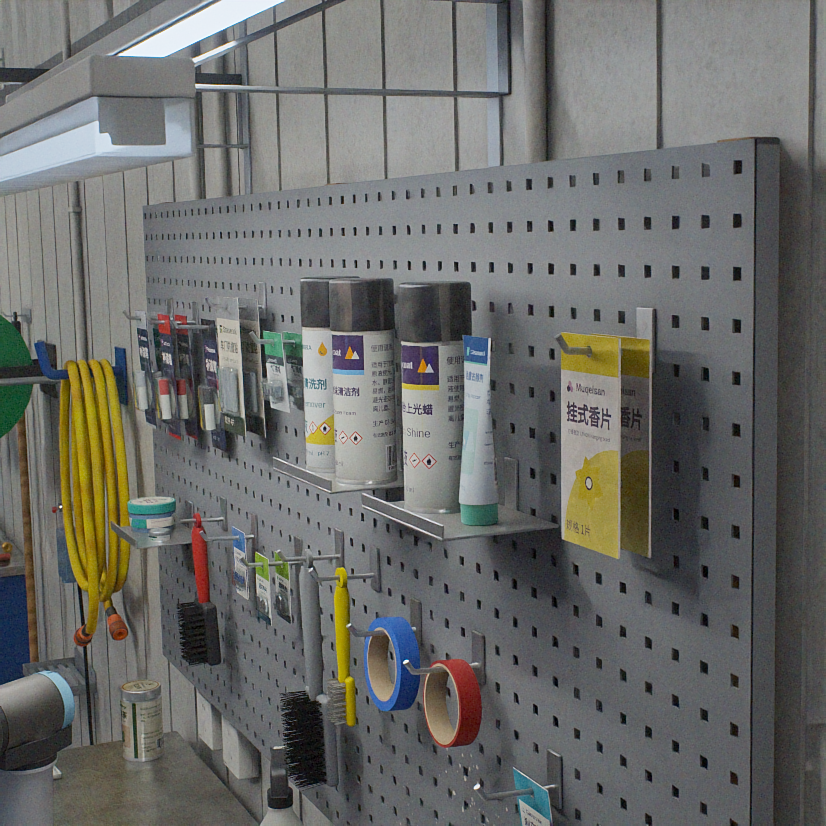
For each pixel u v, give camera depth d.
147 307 2.596
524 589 1.358
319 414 1.584
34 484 4.143
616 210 1.167
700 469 1.087
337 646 1.678
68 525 3.126
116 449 2.911
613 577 1.211
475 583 1.453
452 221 1.441
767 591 1.047
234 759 2.336
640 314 1.139
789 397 1.060
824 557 1.037
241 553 2.091
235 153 2.219
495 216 1.357
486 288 1.384
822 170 1.010
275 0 1.158
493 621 1.422
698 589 1.100
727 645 1.072
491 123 1.443
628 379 1.119
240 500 2.164
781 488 1.076
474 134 1.487
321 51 1.861
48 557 4.016
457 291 1.324
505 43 1.405
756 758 1.059
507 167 1.329
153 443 2.628
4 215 4.286
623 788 1.221
